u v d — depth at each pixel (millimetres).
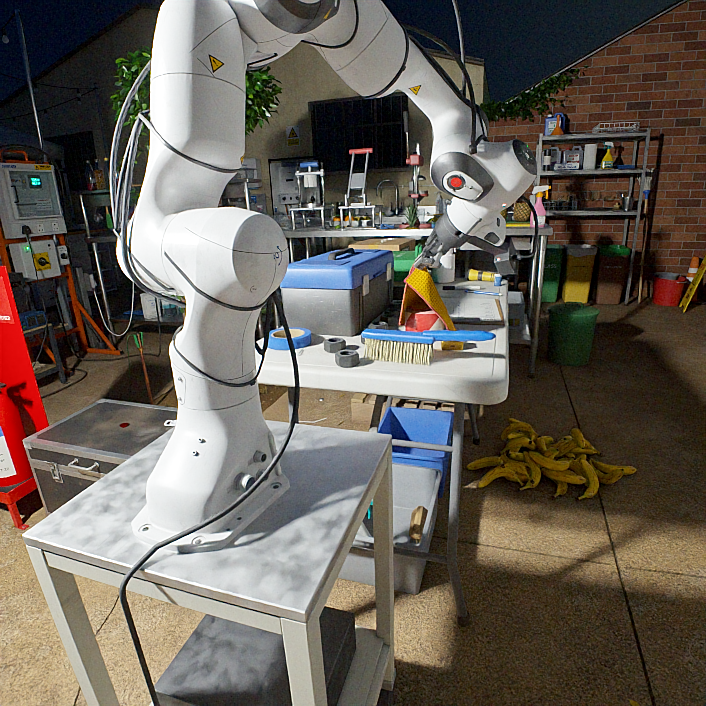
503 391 853
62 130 6387
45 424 1696
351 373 926
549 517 1569
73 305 3514
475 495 1708
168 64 483
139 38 5607
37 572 585
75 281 3482
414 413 2030
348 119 5273
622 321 3923
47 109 6352
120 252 578
